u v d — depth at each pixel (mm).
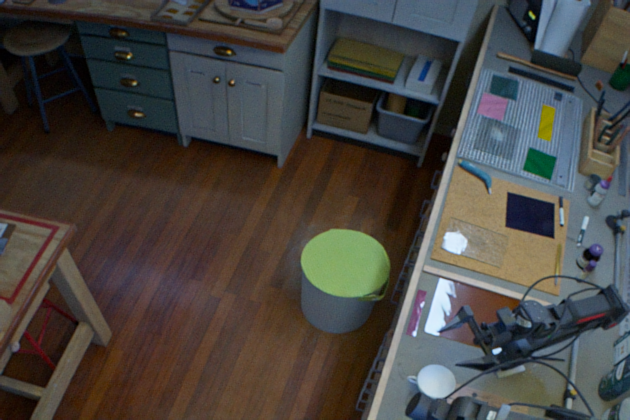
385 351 2236
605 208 1851
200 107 2558
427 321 1618
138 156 2815
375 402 1521
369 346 2578
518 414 1148
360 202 2846
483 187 1807
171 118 2656
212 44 2177
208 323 2533
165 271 2599
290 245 2714
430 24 2127
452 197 1776
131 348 2457
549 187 1851
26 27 2379
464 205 1770
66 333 2448
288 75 2325
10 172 2712
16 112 2858
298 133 2949
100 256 2593
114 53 2305
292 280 2650
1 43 2869
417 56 2612
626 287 1740
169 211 2714
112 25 2152
